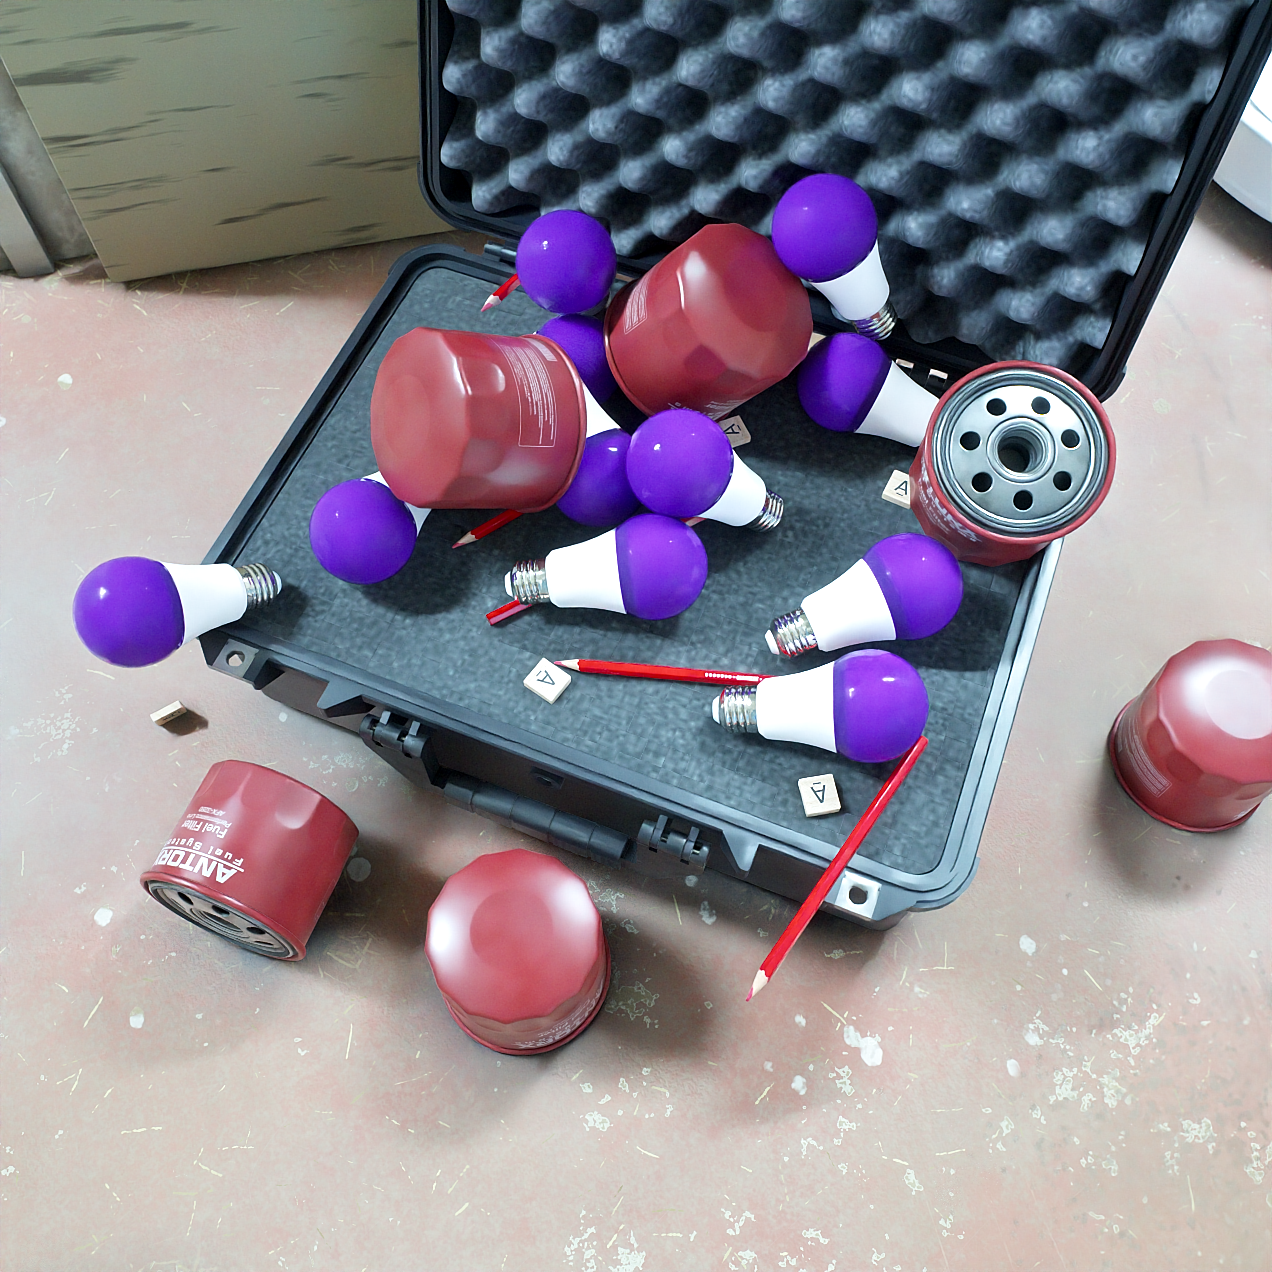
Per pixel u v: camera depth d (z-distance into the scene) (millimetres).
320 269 1003
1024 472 665
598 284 724
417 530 714
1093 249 716
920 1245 675
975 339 759
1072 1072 718
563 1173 692
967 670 703
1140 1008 735
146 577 647
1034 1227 680
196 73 843
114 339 969
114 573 644
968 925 758
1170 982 742
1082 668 840
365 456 770
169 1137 699
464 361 640
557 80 747
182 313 981
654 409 748
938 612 671
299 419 776
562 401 677
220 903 666
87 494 901
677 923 758
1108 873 773
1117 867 775
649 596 675
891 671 638
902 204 733
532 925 669
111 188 908
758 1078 716
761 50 694
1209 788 734
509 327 818
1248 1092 713
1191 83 638
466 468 648
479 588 726
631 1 720
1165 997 738
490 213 826
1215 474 915
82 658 839
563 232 710
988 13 656
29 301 987
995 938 754
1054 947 752
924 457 669
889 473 766
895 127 712
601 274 721
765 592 726
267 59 845
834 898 637
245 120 883
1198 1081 716
